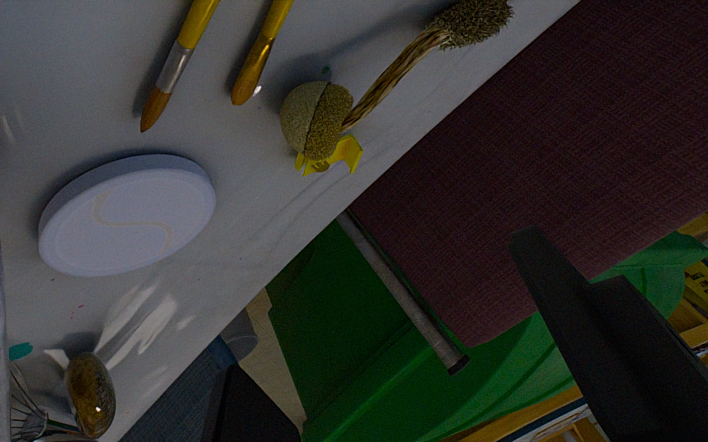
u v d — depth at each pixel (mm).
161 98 222
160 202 272
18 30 186
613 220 383
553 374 723
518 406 832
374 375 686
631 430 73
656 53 371
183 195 276
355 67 283
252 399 141
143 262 306
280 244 397
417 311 477
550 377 728
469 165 446
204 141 273
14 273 283
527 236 104
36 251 279
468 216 445
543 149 410
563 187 402
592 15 396
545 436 1771
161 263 342
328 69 274
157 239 295
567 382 786
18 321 315
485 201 437
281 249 404
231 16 221
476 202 441
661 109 368
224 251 368
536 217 413
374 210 510
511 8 301
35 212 257
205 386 629
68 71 207
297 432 147
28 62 197
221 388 138
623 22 384
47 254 262
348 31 260
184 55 211
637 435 73
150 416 679
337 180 364
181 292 381
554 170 405
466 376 618
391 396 694
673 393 81
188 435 653
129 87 226
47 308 320
